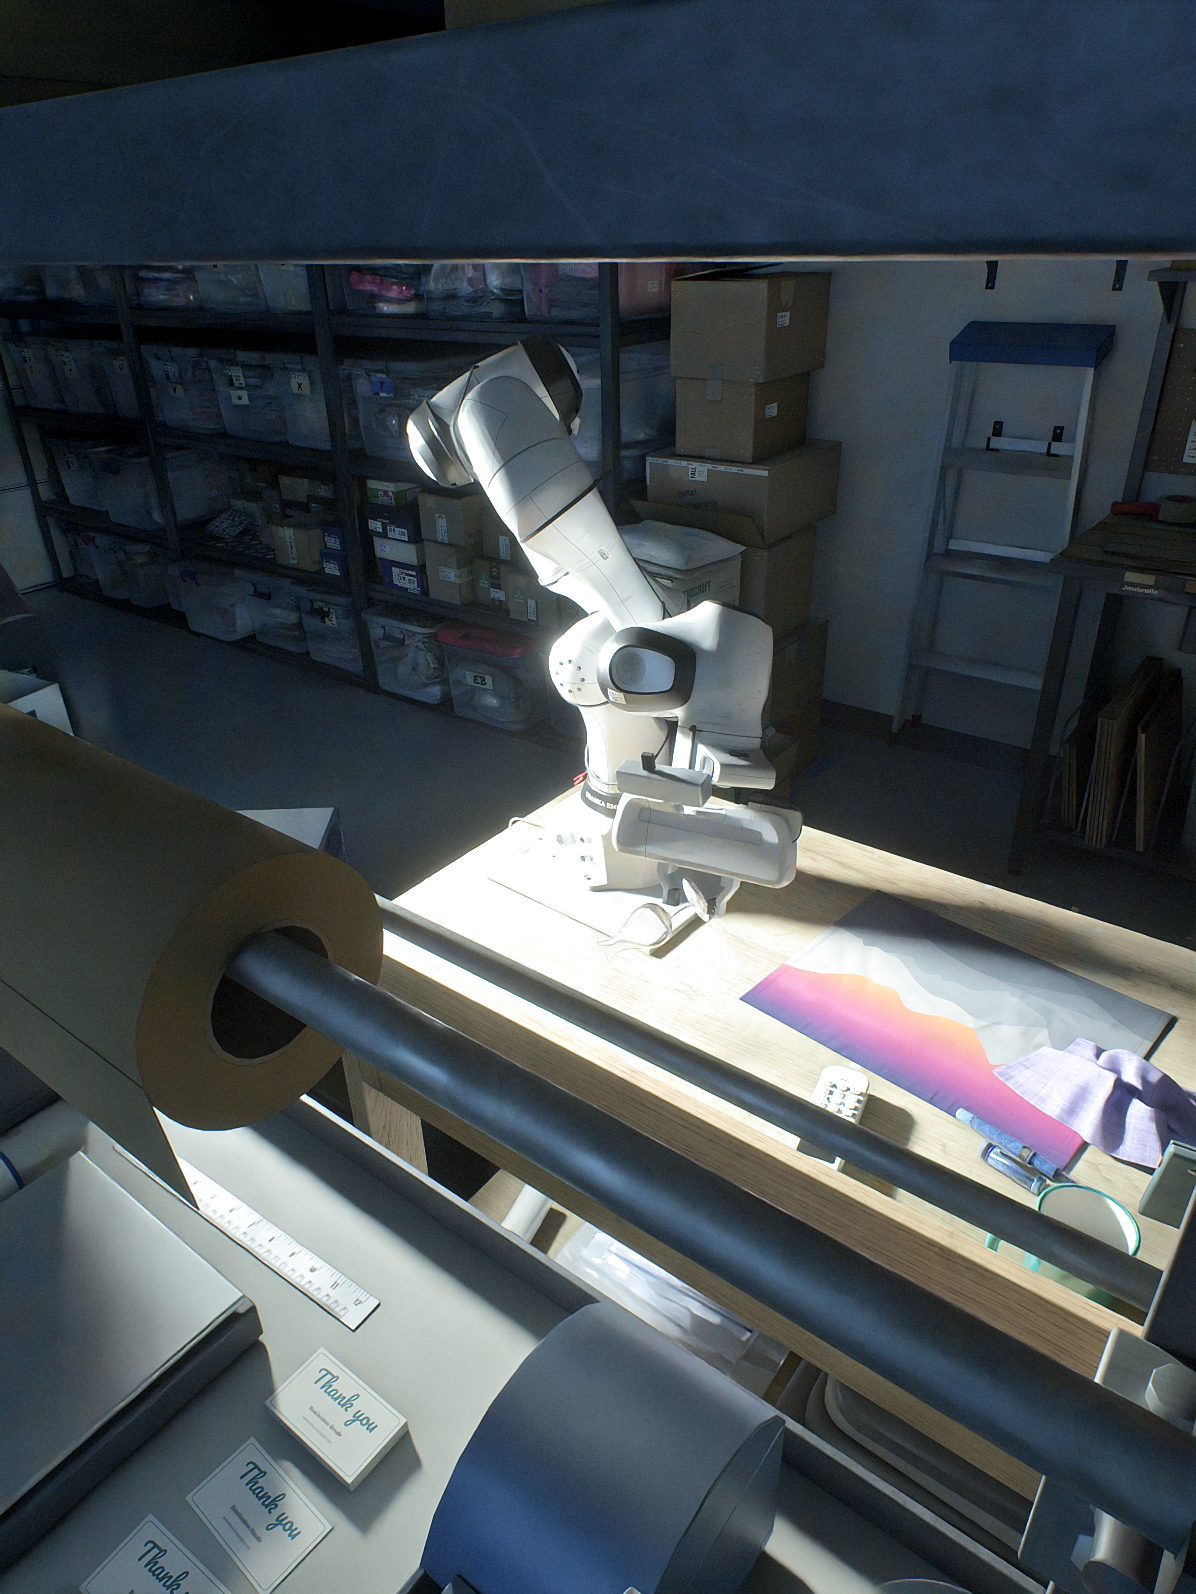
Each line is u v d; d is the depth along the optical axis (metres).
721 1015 1.226
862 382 3.220
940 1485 1.208
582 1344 0.571
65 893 0.425
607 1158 0.319
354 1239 0.848
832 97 0.088
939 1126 1.068
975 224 0.085
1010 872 2.905
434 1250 0.837
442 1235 0.850
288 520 4.137
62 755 0.506
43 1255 0.784
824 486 3.156
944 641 3.393
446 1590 0.508
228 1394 0.737
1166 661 3.008
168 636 4.824
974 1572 0.609
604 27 0.098
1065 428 2.926
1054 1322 0.803
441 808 3.322
